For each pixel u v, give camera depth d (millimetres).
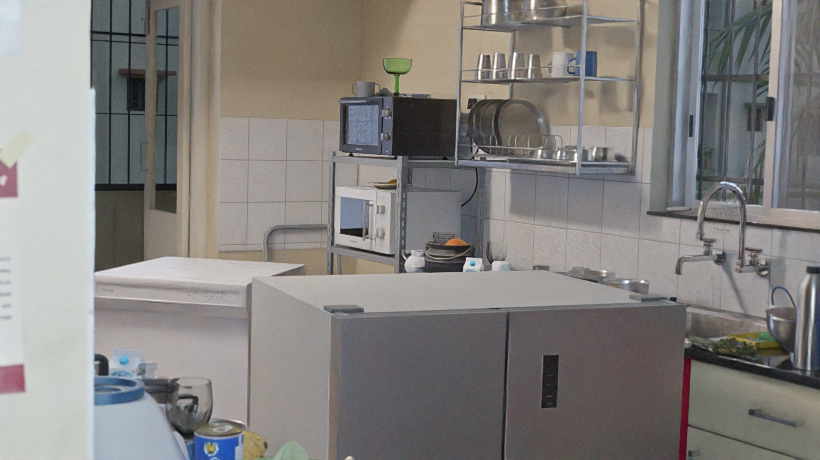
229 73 5506
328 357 2662
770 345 3229
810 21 3730
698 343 3226
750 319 3719
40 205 1024
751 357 3096
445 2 5255
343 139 5214
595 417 2866
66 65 1026
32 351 1032
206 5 5546
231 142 5537
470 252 4368
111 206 7538
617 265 4355
